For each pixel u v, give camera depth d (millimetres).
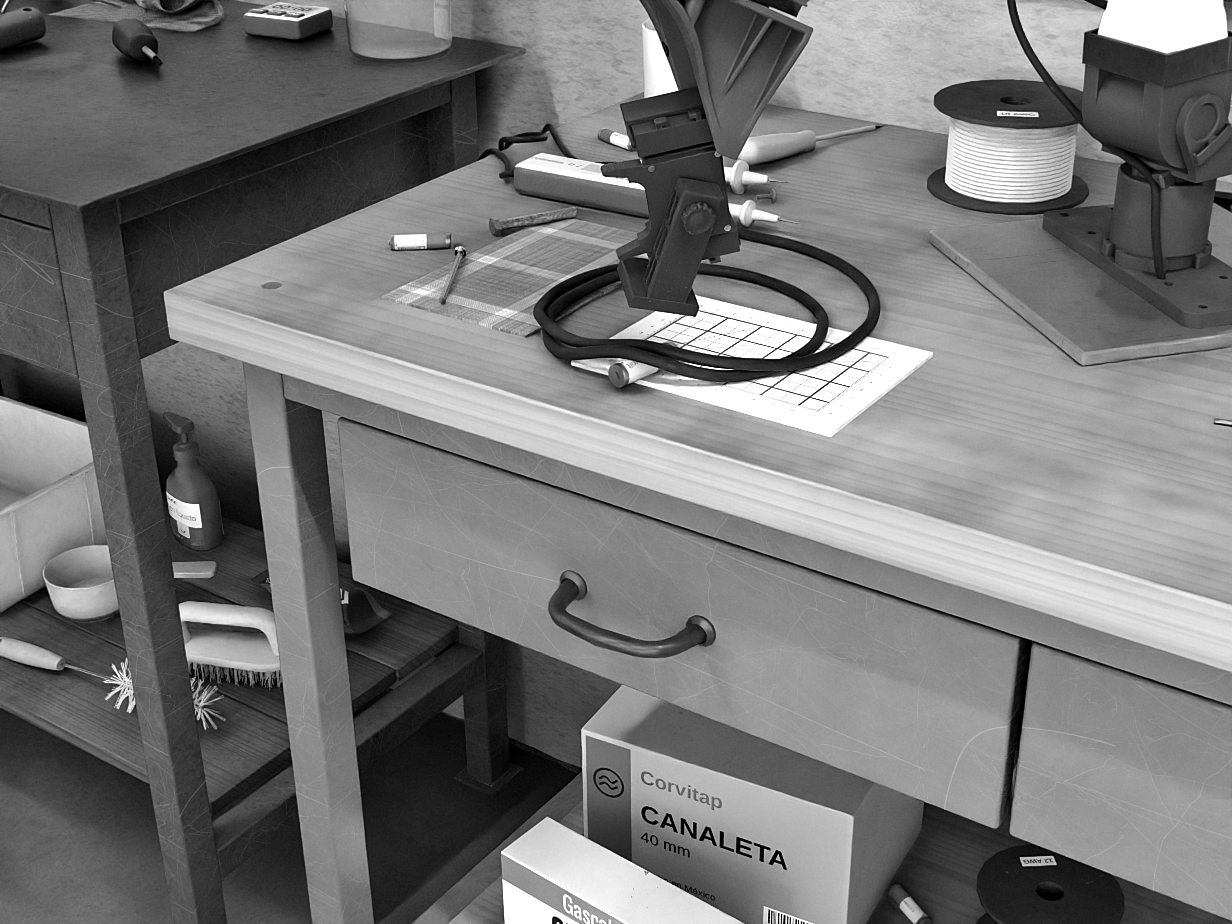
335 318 1124
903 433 964
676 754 1493
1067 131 1280
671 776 1498
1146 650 869
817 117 1515
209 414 2226
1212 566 832
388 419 1133
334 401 1157
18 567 2009
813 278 1174
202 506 2098
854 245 1230
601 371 1040
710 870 1523
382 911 1866
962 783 975
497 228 1251
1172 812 901
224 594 2040
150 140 1414
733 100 896
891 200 1315
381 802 2031
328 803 1354
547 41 1676
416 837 1974
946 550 880
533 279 1175
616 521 1052
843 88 1510
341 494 2135
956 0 1418
